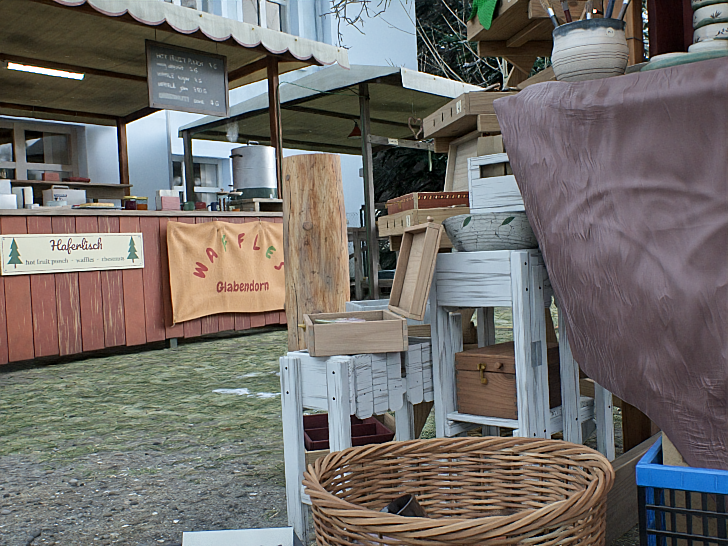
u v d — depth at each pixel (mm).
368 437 1828
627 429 1786
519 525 820
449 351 1532
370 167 7324
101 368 4360
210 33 5011
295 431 1450
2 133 7149
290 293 3734
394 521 834
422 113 9199
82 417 2996
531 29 2050
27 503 1929
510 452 1152
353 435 1977
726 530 1110
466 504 1168
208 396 3285
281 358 1467
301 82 7303
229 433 2592
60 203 5078
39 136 7424
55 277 4582
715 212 1174
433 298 1513
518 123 1372
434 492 1172
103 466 2248
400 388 1469
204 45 6169
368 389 1408
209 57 5337
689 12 1974
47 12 5168
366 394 1404
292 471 1461
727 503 1156
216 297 5457
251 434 2561
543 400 1423
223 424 2739
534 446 1121
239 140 9116
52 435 2700
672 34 1904
